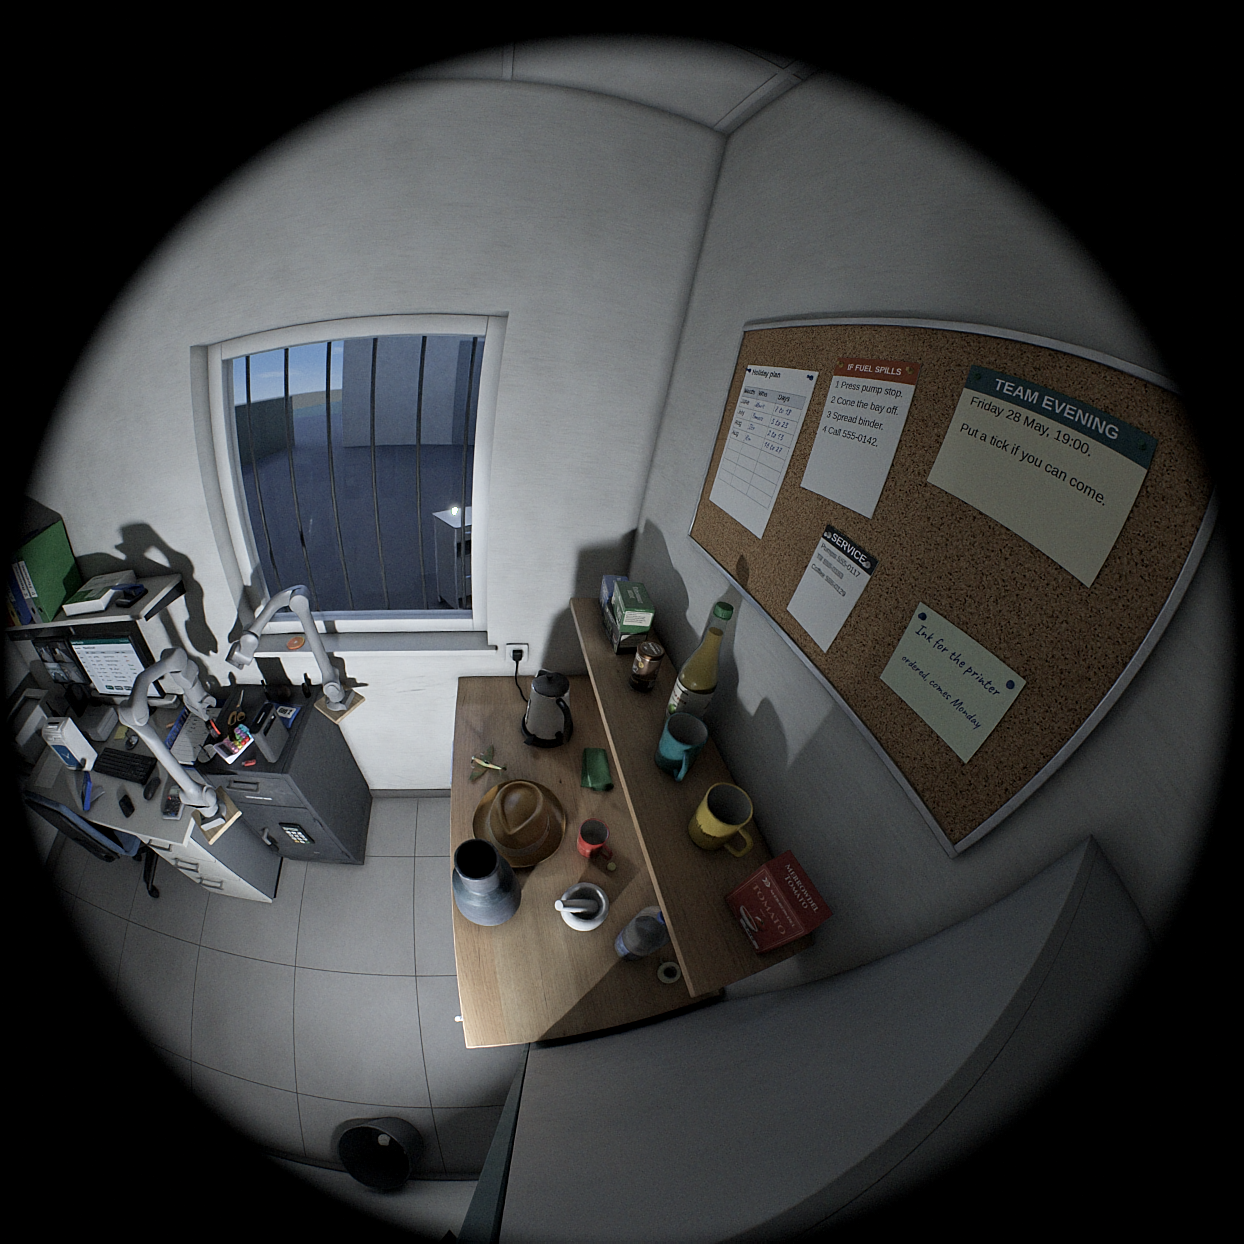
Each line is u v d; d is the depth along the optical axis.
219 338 0.455
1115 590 0.139
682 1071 0.212
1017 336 0.160
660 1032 0.477
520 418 0.918
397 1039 0.871
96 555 0.535
